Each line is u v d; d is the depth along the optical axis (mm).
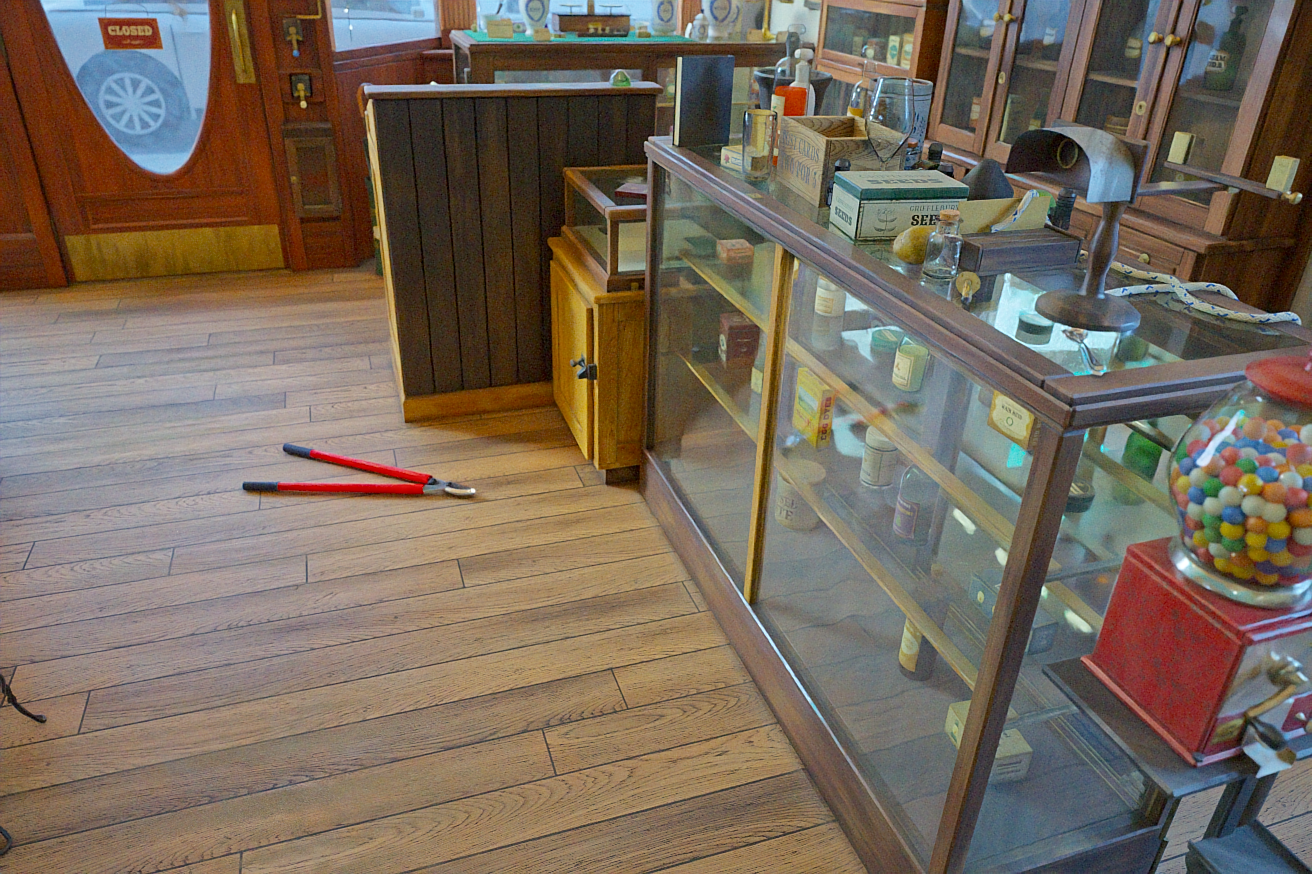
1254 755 970
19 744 1932
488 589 2435
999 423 1611
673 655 2233
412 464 2990
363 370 3612
